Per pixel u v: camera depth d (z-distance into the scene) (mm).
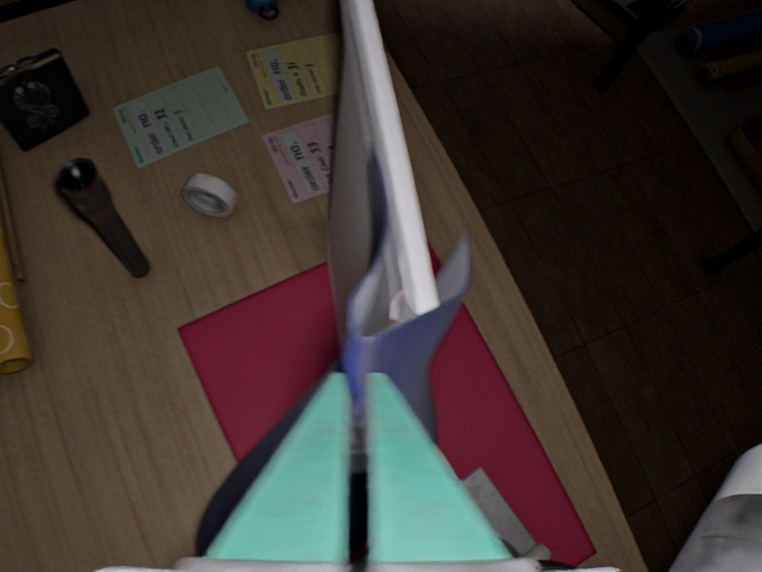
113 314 566
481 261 619
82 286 570
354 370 138
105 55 649
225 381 559
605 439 1519
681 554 205
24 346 521
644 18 1518
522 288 1610
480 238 627
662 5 1451
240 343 571
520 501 556
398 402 140
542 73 1837
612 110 1827
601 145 1779
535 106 1792
